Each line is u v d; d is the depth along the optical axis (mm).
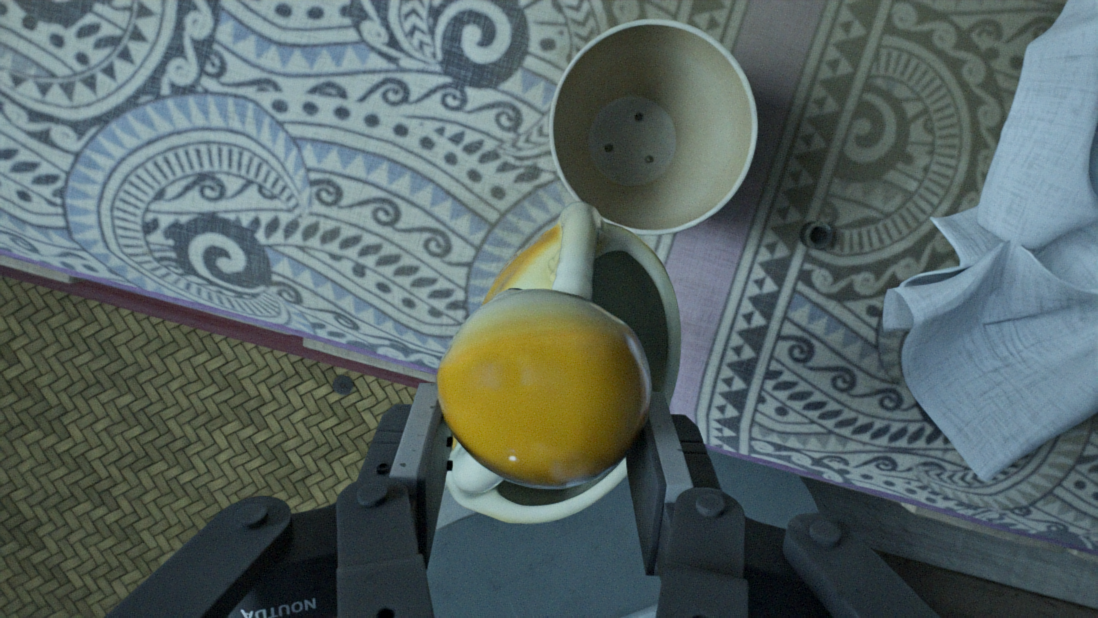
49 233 392
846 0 391
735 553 111
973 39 395
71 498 945
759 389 421
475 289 402
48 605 964
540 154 393
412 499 126
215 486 954
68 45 373
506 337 131
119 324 917
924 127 404
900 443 436
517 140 390
